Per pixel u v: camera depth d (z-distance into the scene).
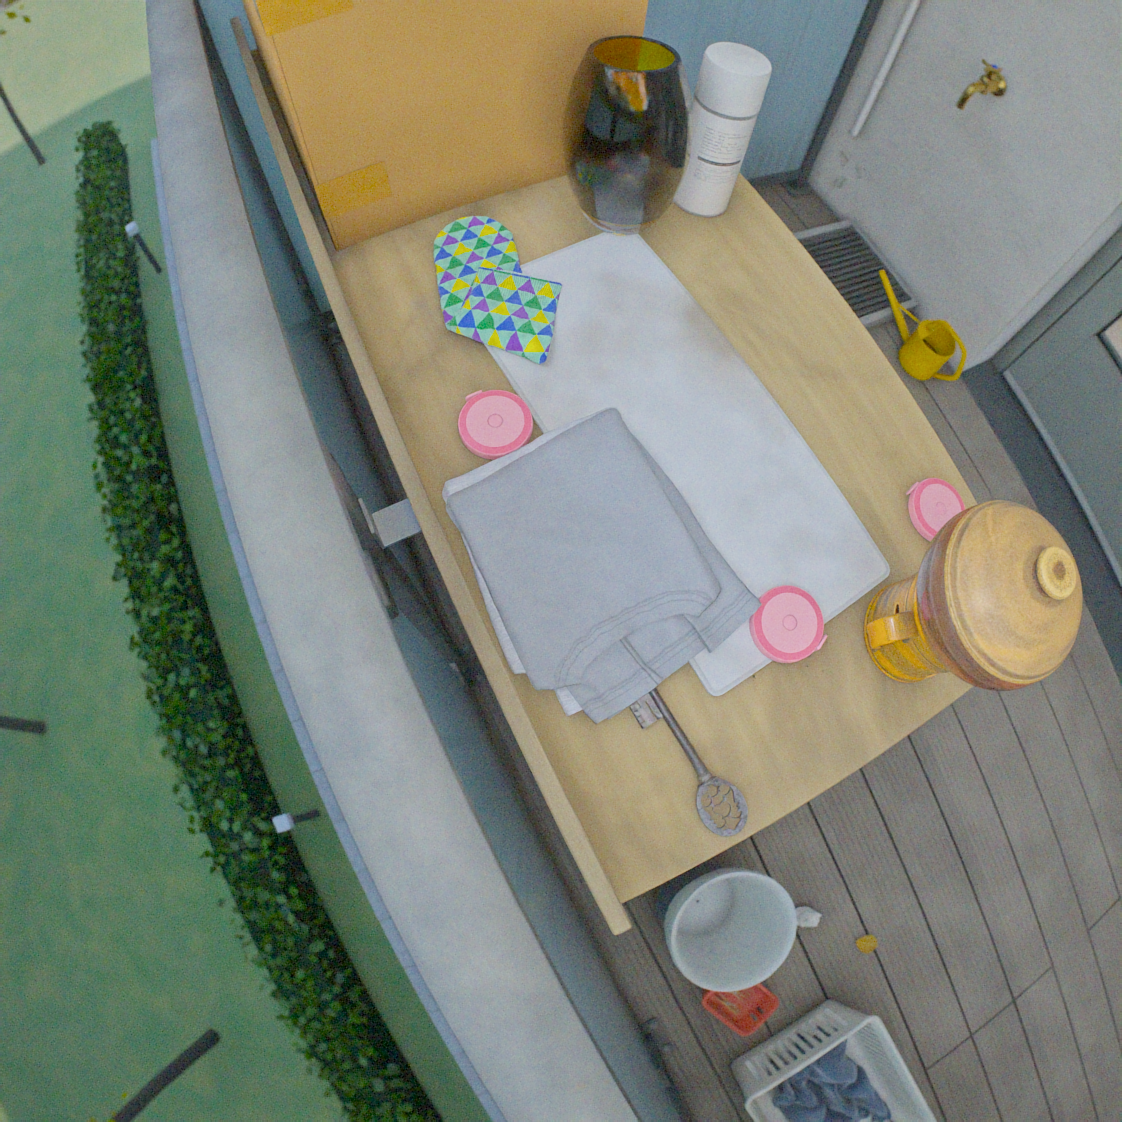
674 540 0.513
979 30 0.989
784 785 0.490
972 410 1.589
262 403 0.317
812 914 1.171
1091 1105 0.966
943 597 0.378
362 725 0.271
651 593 0.518
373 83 0.471
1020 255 1.234
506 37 0.478
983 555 0.363
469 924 0.246
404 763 0.266
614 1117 0.218
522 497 0.529
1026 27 0.880
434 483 0.562
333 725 0.270
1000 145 1.125
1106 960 1.112
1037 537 0.357
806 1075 1.022
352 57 0.437
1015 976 1.123
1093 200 0.971
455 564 0.469
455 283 0.618
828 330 0.623
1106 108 0.825
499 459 0.553
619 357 0.599
